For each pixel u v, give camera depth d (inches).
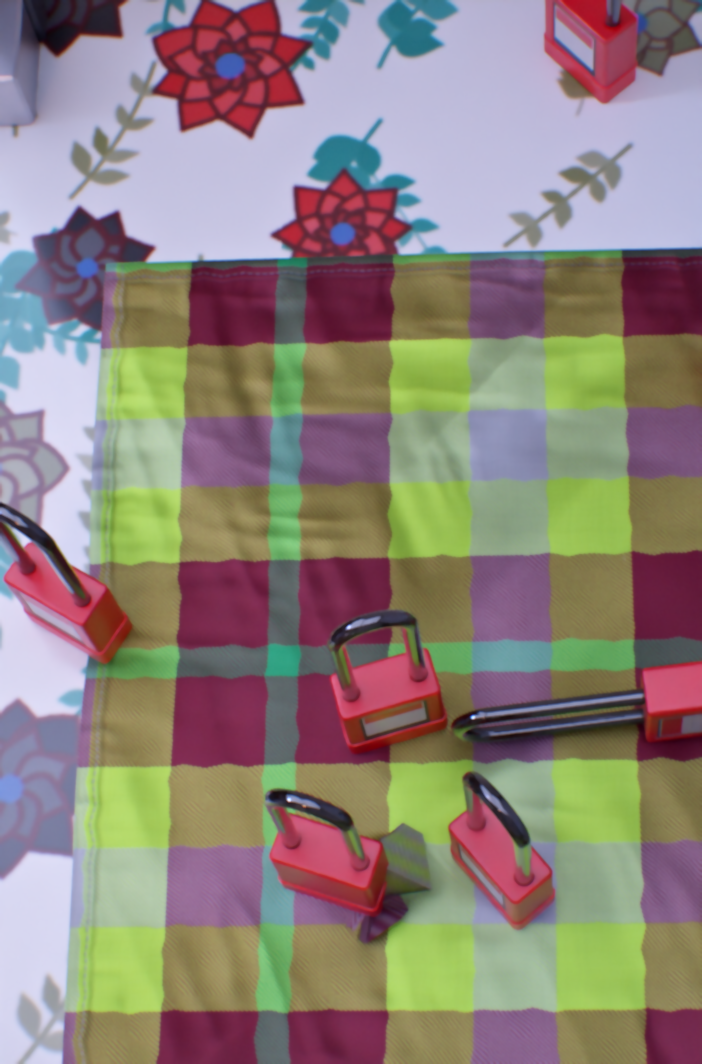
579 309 34.80
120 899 32.16
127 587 33.83
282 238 35.72
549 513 33.66
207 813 32.49
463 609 33.25
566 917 31.52
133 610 33.69
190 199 36.11
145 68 37.06
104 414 34.87
